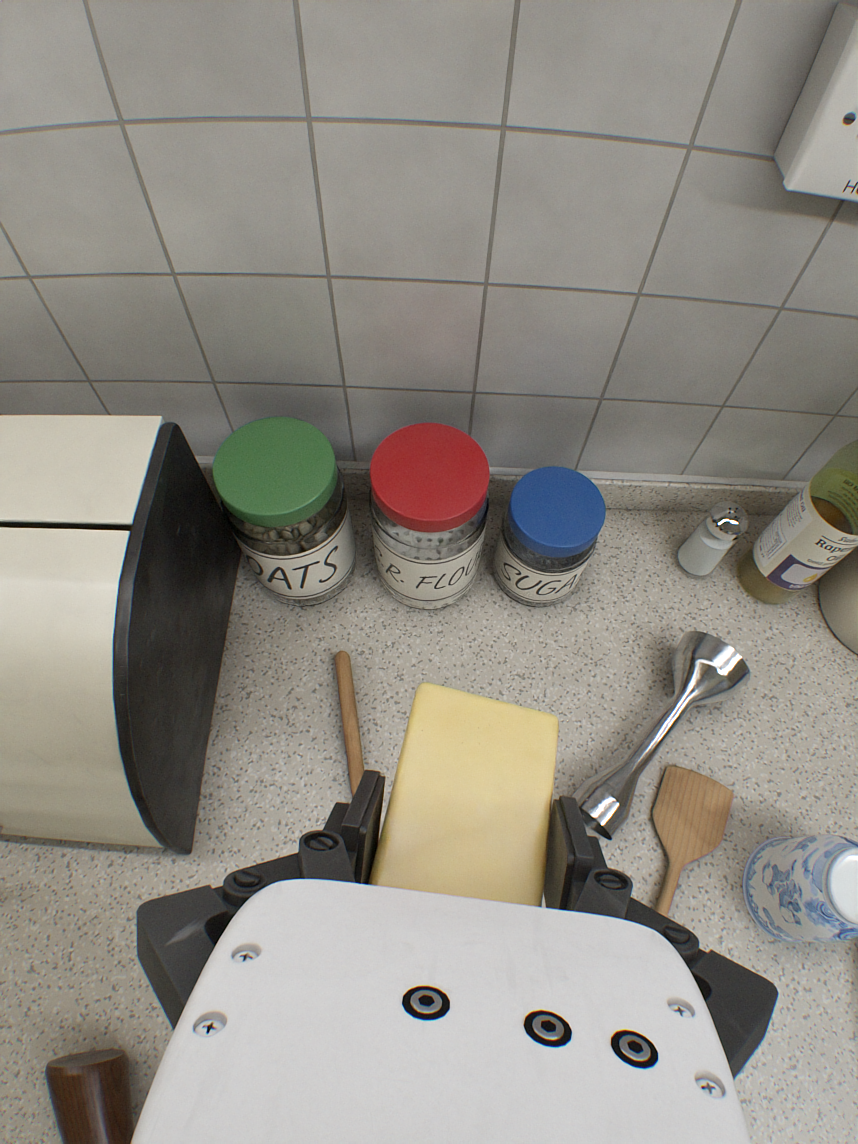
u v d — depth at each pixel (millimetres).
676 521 622
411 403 500
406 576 505
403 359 458
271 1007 99
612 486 588
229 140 314
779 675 556
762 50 269
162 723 406
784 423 517
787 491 594
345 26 266
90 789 381
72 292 397
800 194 337
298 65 281
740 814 499
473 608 566
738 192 339
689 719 533
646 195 343
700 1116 87
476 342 444
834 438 533
